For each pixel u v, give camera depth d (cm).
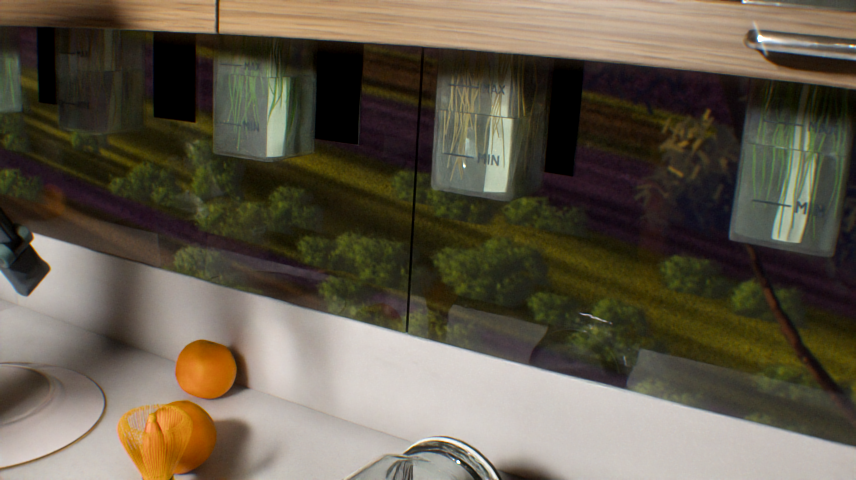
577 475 78.8
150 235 102.0
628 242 72.1
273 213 91.3
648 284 72.0
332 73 83.3
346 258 87.6
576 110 71.6
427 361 84.7
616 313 74.0
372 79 81.6
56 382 91.0
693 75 66.4
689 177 68.3
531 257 77.0
